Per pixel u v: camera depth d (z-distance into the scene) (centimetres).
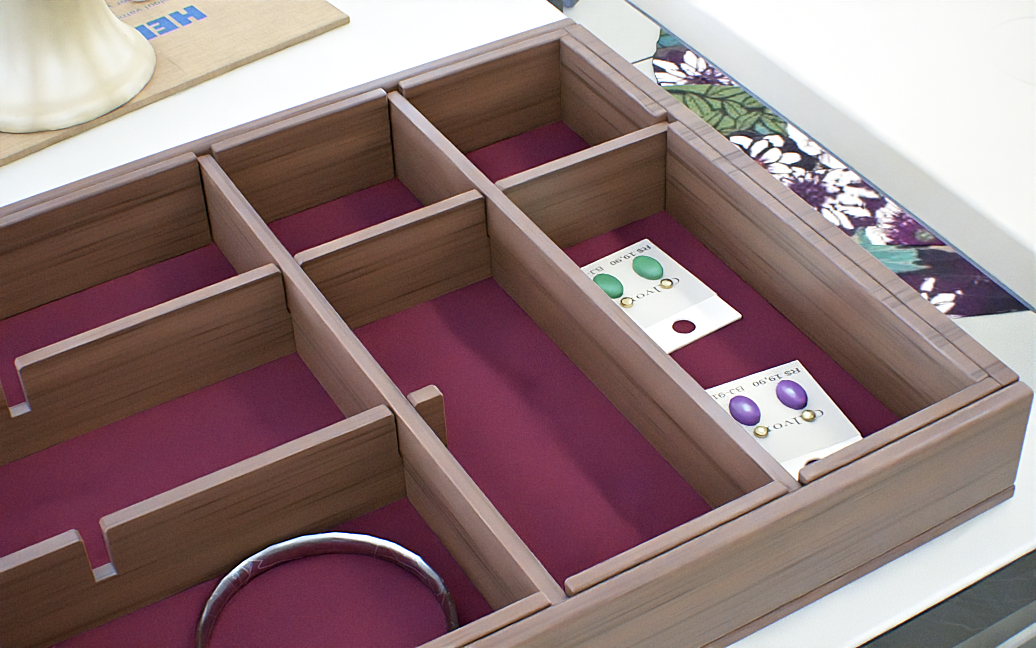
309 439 45.3
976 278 189.9
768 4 70.5
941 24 68.9
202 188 56.2
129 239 55.8
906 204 62.8
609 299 49.5
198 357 51.2
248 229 53.1
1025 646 141.2
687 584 41.6
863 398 50.7
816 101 65.6
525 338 53.3
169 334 50.2
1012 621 136.8
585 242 57.1
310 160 57.9
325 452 45.5
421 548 46.6
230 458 49.5
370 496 47.3
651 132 56.2
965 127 62.9
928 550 46.6
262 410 51.1
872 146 63.4
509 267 54.1
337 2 71.7
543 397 51.2
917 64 66.5
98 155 63.3
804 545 43.4
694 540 41.7
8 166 63.0
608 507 47.6
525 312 54.3
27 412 49.0
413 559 45.3
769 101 68.6
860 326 50.0
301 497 45.9
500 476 48.7
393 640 44.1
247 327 51.6
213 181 54.9
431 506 46.3
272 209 58.2
